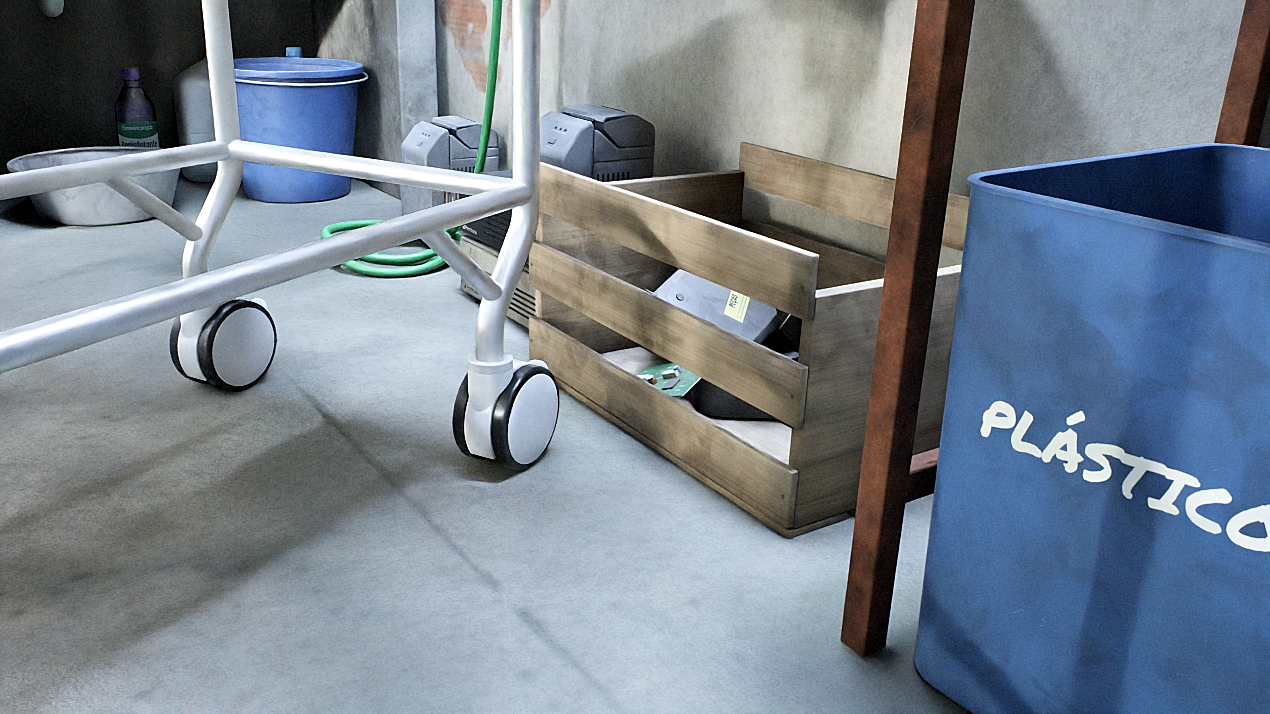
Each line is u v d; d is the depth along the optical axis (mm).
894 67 1195
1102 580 627
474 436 1022
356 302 1546
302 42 2452
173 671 748
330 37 2365
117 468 1033
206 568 873
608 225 1107
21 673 740
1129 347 585
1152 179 791
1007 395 656
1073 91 1019
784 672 770
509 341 1412
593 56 1698
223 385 1196
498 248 1472
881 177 1196
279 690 733
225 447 1085
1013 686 697
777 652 792
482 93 2039
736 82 1422
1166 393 573
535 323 1283
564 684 749
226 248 1798
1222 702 581
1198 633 585
